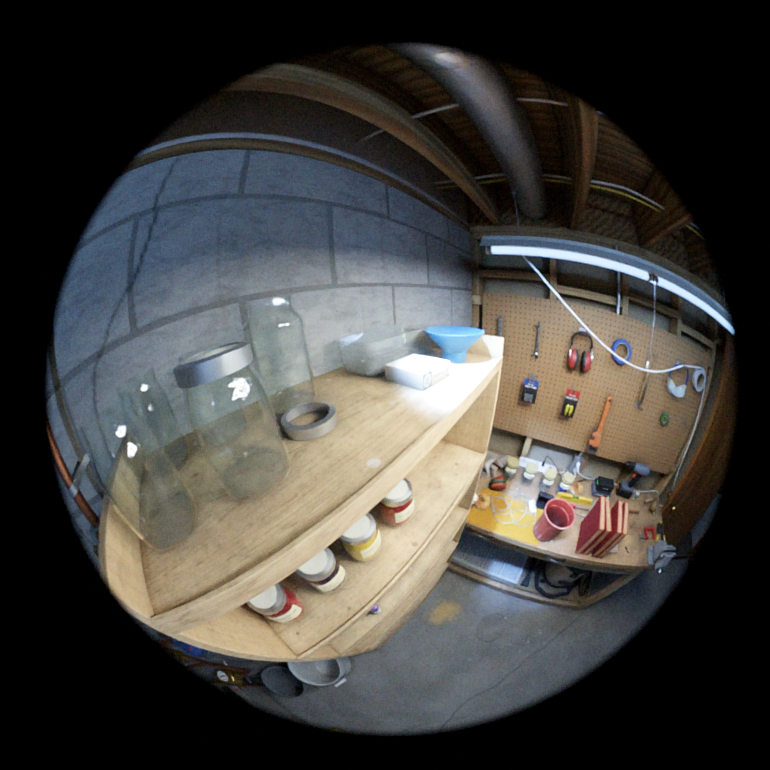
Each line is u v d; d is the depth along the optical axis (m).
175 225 0.138
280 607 0.172
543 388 0.953
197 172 0.109
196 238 0.181
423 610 0.949
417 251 0.618
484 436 0.595
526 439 1.132
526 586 0.879
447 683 0.328
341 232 0.395
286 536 0.124
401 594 0.453
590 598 0.465
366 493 0.162
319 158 0.269
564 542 0.592
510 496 0.924
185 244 0.170
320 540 0.129
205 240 0.195
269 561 0.096
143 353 0.165
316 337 0.427
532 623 0.613
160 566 0.054
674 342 0.342
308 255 0.358
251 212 0.235
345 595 0.267
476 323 1.111
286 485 0.174
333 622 0.210
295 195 0.282
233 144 0.119
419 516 0.441
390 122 0.188
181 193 0.112
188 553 0.082
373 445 0.228
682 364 0.319
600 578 0.645
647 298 0.423
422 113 0.185
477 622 0.778
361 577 0.306
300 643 0.154
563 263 0.749
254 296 0.303
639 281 0.465
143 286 0.135
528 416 1.054
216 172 0.138
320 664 0.478
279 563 0.101
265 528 0.128
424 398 0.323
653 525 0.337
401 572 0.310
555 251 0.452
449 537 0.636
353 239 0.425
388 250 0.520
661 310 0.374
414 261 0.618
